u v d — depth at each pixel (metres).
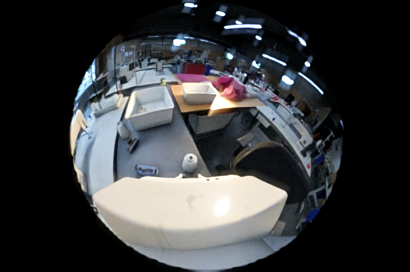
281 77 7.020
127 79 0.797
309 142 0.565
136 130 0.413
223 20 3.691
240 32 5.987
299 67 4.174
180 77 1.178
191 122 1.227
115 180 0.225
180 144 0.449
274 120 0.938
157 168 0.339
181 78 1.148
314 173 1.530
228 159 1.296
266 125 0.962
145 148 0.380
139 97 0.531
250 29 3.476
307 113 2.875
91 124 0.290
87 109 0.988
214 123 1.174
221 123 1.267
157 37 4.824
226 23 4.360
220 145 1.434
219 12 2.003
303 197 0.154
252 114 2.463
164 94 0.637
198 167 0.393
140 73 1.136
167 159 0.380
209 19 4.109
